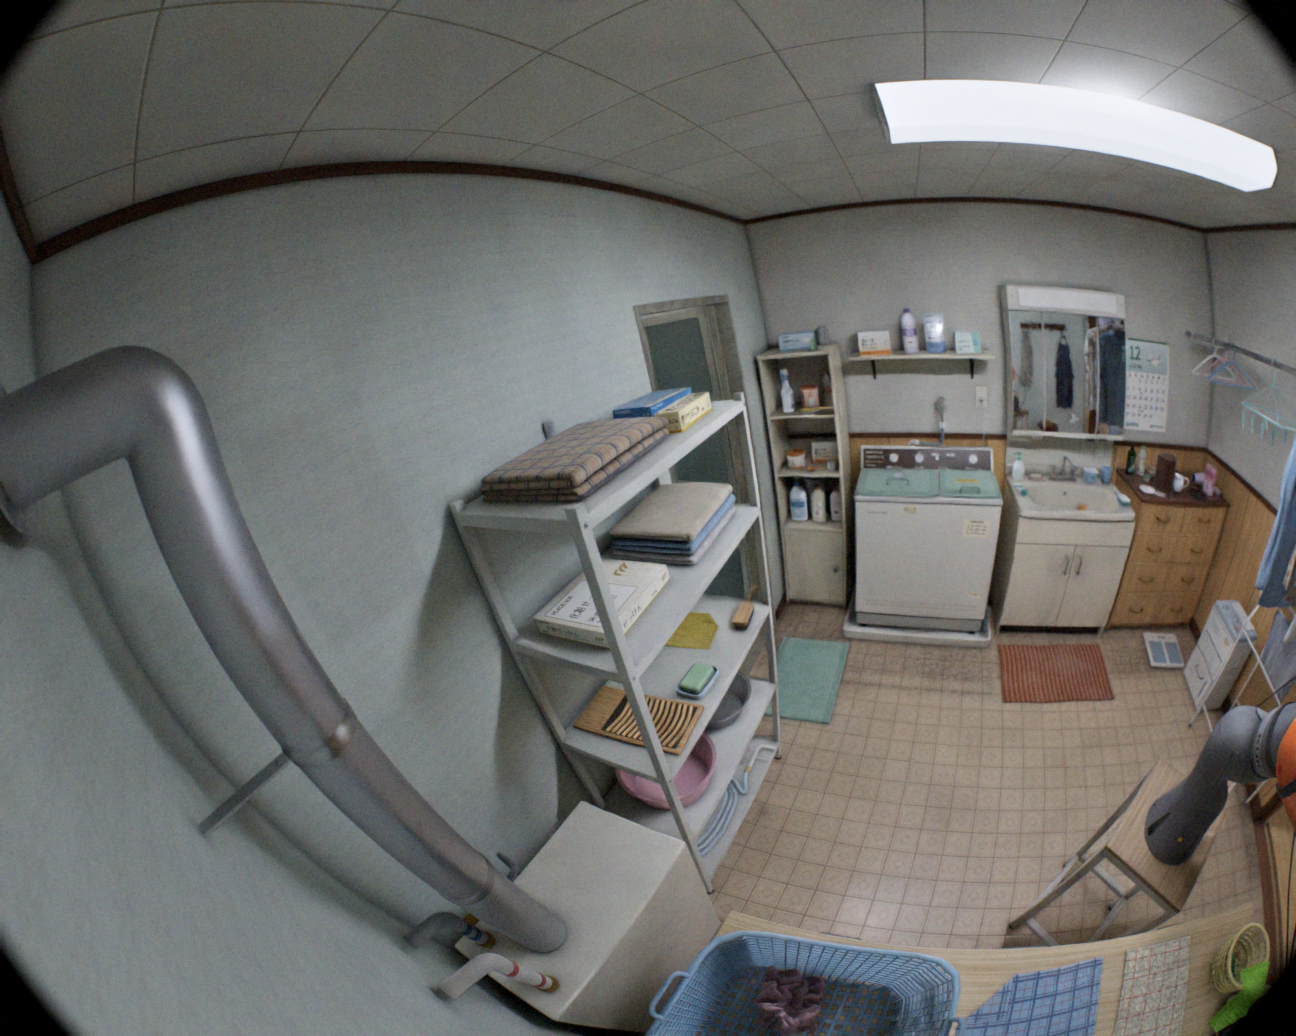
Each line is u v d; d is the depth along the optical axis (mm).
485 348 982
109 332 278
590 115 755
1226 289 692
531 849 1094
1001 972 336
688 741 1113
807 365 2609
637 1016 736
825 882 1287
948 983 301
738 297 2268
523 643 1027
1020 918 707
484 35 366
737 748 1483
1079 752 1247
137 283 303
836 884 1262
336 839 613
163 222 307
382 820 411
